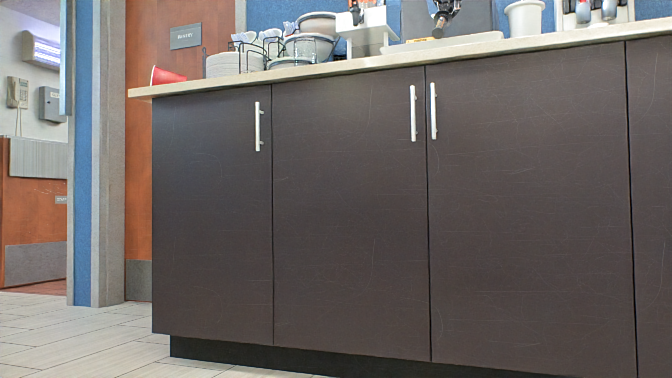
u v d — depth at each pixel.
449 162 1.361
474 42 1.370
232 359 1.706
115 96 2.867
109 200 2.806
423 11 1.509
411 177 1.400
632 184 1.197
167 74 1.794
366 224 1.445
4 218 3.474
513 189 1.297
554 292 1.253
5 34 3.642
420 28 1.511
